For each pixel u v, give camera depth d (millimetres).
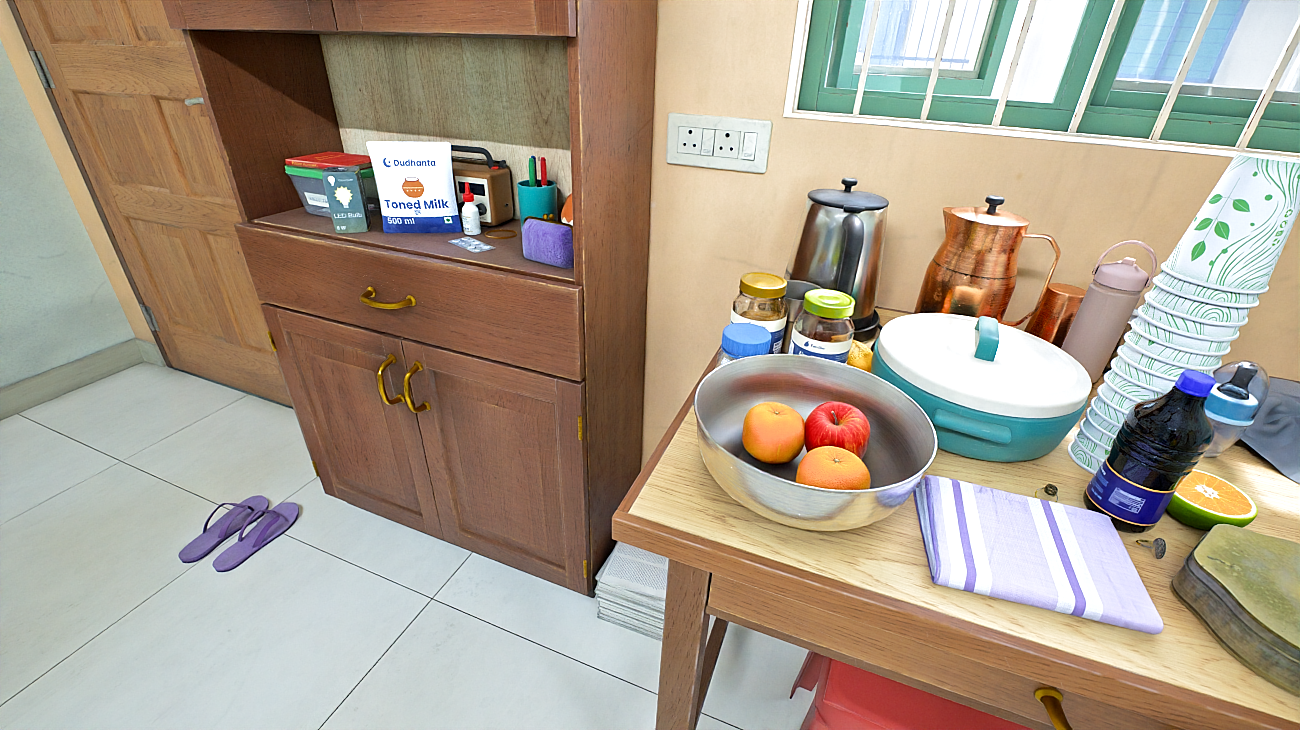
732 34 897
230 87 1029
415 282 986
